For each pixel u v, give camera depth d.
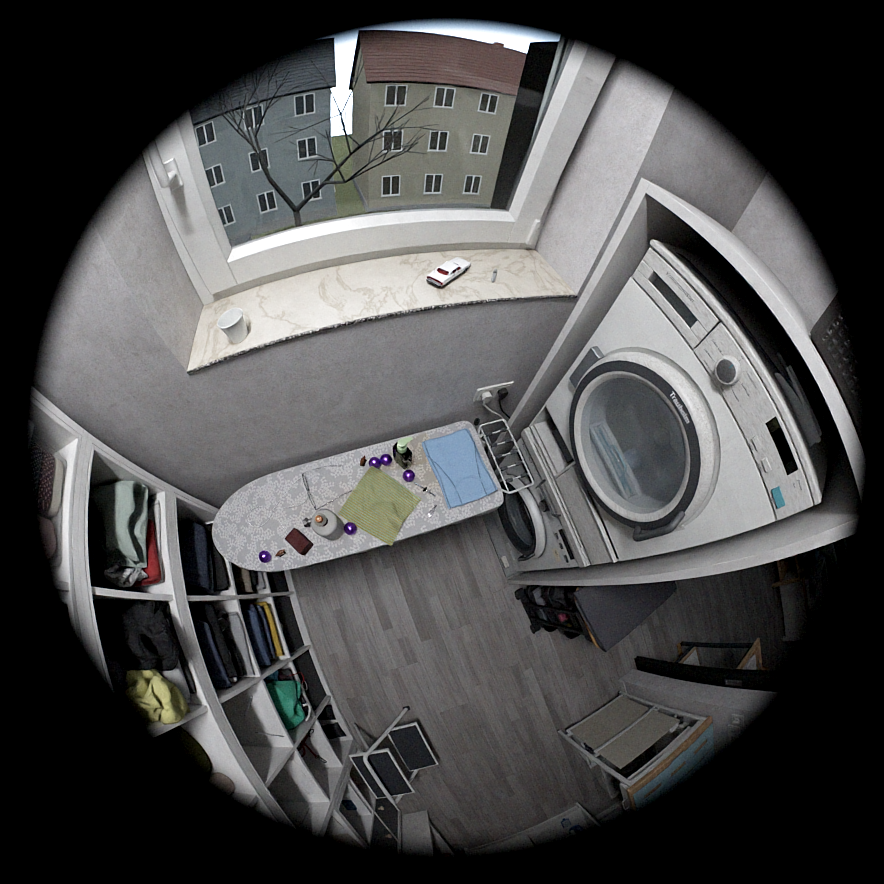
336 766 0.810
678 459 0.956
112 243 0.184
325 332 0.584
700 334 0.409
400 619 1.569
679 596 1.754
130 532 0.474
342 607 1.553
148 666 0.317
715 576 1.840
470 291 0.667
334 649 1.427
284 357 0.595
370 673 1.392
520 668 1.491
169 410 0.543
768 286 0.218
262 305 0.583
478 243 0.753
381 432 1.082
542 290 0.713
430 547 1.786
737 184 0.352
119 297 0.257
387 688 1.360
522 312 0.745
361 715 1.248
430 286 0.659
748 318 0.382
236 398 0.633
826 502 0.216
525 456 1.259
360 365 0.723
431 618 1.594
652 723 0.875
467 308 0.672
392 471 1.041
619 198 0.465
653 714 0.946
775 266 0.441
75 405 0.322
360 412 0.914
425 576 1.703
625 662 1.515
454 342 0.773
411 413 1.036
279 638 1.101
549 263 0.790
